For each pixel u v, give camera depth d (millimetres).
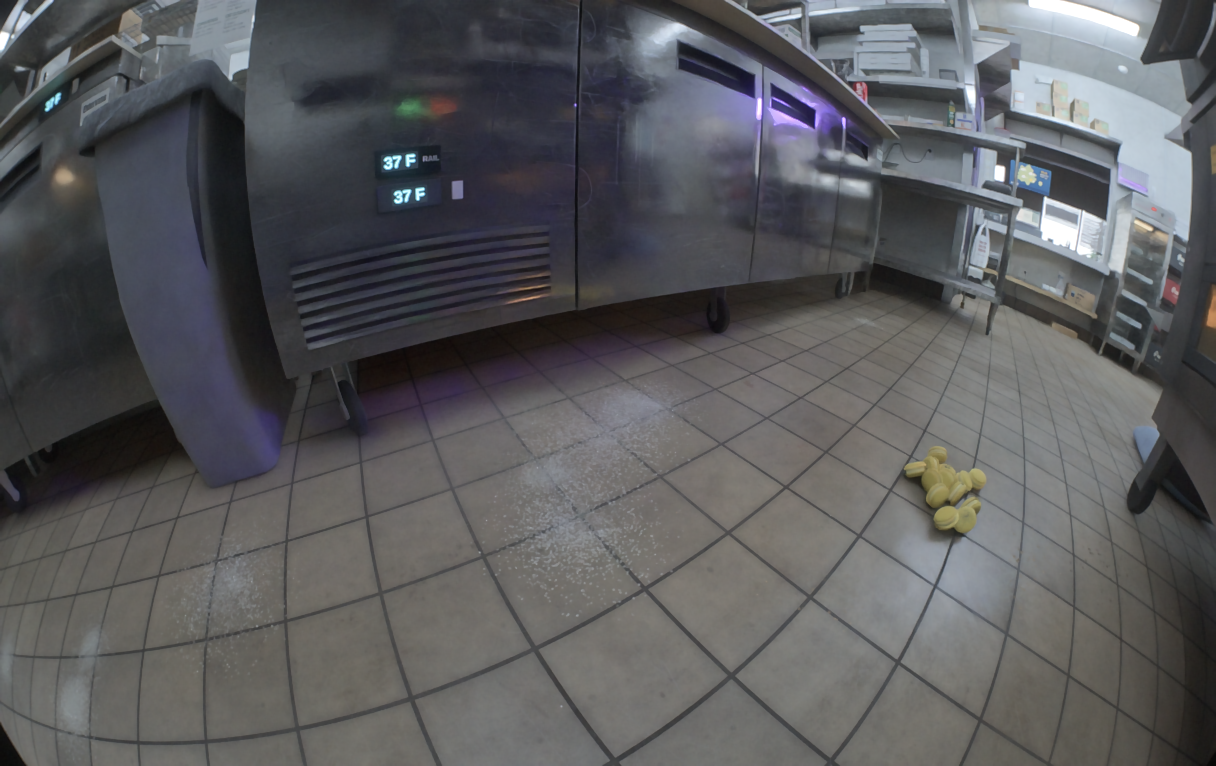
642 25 570
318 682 246
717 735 256
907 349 1227
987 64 1389
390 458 630
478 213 585
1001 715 161
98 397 264
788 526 517
